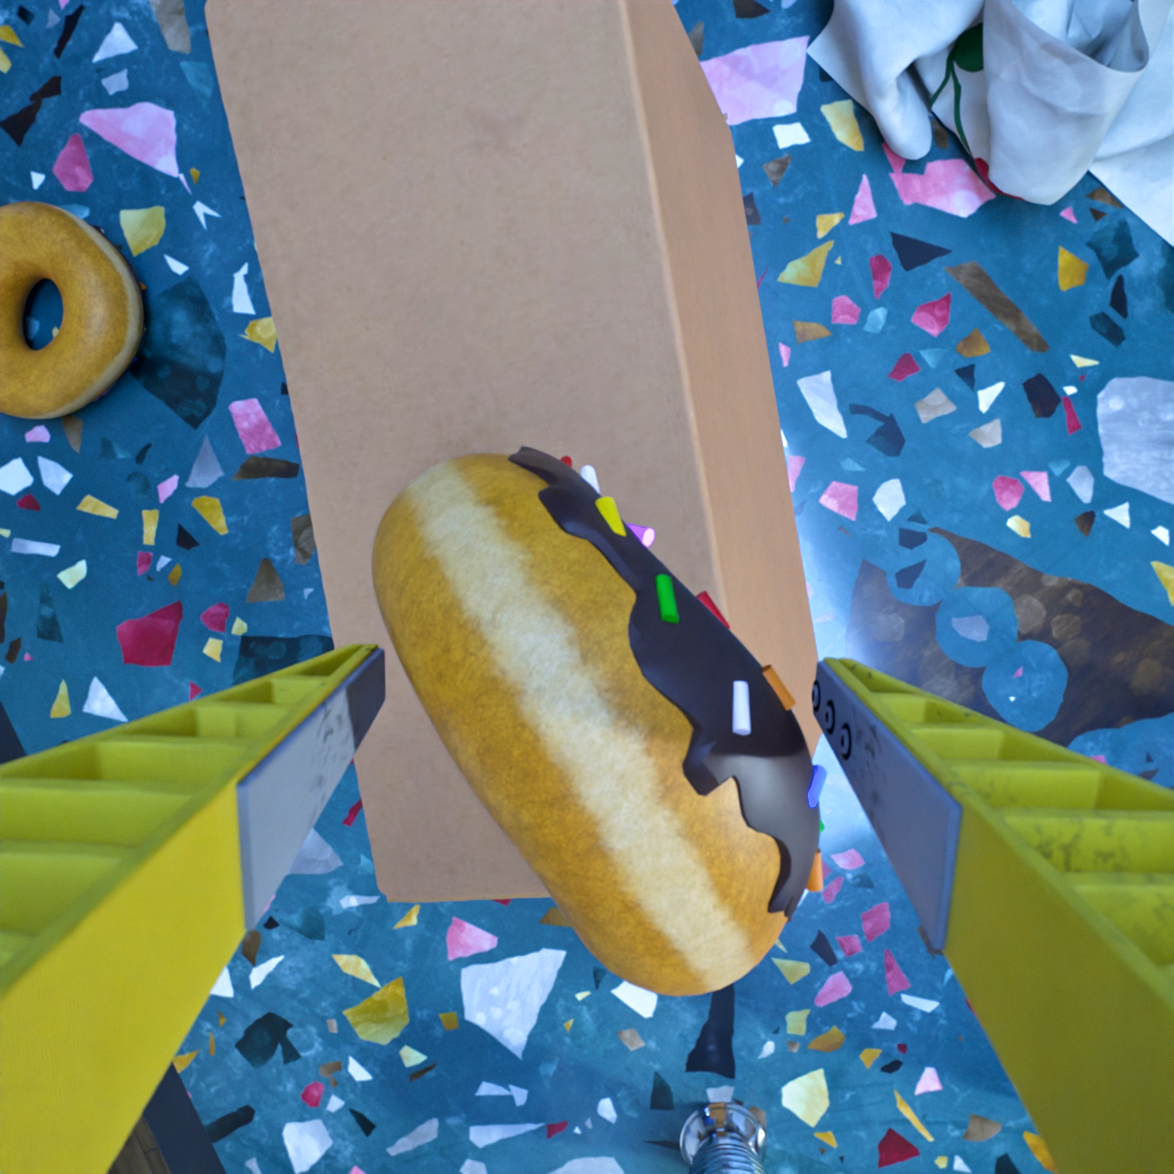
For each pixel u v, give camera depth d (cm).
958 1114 47.4
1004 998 7.5
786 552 31.6
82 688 49.3
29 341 48.7
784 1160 48.0
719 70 46.2
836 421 46.5
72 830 8.2
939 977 47.2
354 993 49.0
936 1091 47.4
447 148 21.3
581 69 20.2
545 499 12.2
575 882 11.8
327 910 48.9
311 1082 49.4
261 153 22.9
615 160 20.1
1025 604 46.3
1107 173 45.0
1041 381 45.8
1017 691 46.4
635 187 20.0
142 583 48.9
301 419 23.2
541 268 20.8
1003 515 46.2
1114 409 45.7
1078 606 46.1
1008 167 40.7
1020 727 46.5
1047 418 45.9
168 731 10.2
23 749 49.9
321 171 22.4
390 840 23.3
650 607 11.5
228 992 49.4
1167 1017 5.4
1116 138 43.2
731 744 11.4
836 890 47.3
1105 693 46.2
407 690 22.8
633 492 20.5
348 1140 49.4
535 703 10.9
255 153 22.9
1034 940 7.0
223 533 48.5
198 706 10.6
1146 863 8.2
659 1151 48.4
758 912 12.7
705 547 20.1
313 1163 49.5
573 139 20.3
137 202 48.1
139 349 48.4
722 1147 44.7
